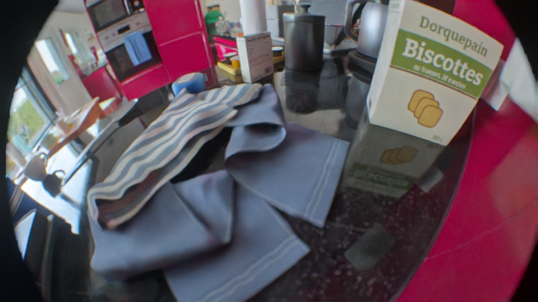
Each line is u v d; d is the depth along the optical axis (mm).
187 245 113
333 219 142
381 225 133
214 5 3655
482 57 88
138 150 175
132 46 1196
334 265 117
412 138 204
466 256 57
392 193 153
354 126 222
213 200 150
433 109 166
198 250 113
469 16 261
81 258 106
